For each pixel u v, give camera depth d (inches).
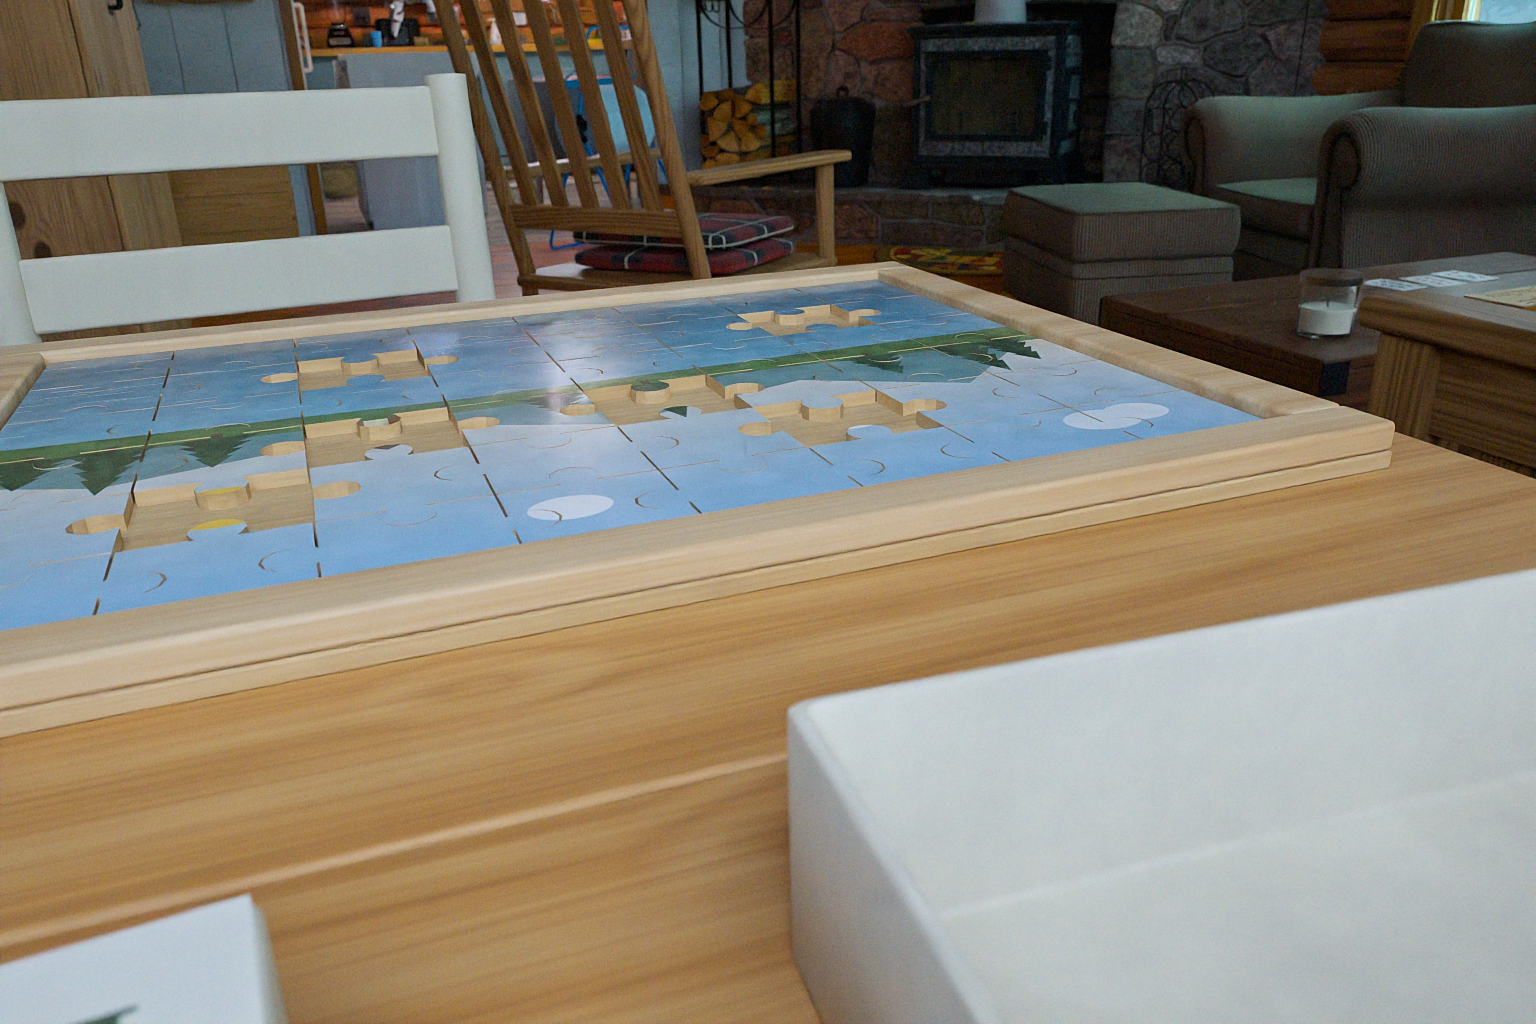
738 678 10.35
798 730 6.32
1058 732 7.08
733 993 6.91
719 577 11.78
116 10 132.44
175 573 11.69
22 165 33.54
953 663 10.52
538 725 9.71
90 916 7.68
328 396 17.66
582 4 349.22
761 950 7.23
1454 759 8.25
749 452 14.77
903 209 208.71
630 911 7.59
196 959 5.04
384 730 9.69
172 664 10.01
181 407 17.29
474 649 10.97
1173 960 6.91
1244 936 7.08
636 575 11.39
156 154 34.90
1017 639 10.91
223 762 9.31
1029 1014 6.55
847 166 214.96
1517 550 12.51
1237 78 195.81
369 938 7.41
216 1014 4.74
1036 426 15.49
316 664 10.49
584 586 11.22
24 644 9.90
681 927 7.44
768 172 90.10
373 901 7.73
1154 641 7.10
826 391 17.29
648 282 92.18
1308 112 162.20
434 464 14.62
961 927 7.21
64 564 11.96
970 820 7.12
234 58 197.45
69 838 8.44
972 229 205.43
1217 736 7.49
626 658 10.74
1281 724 7.62
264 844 8.32
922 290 23.70
